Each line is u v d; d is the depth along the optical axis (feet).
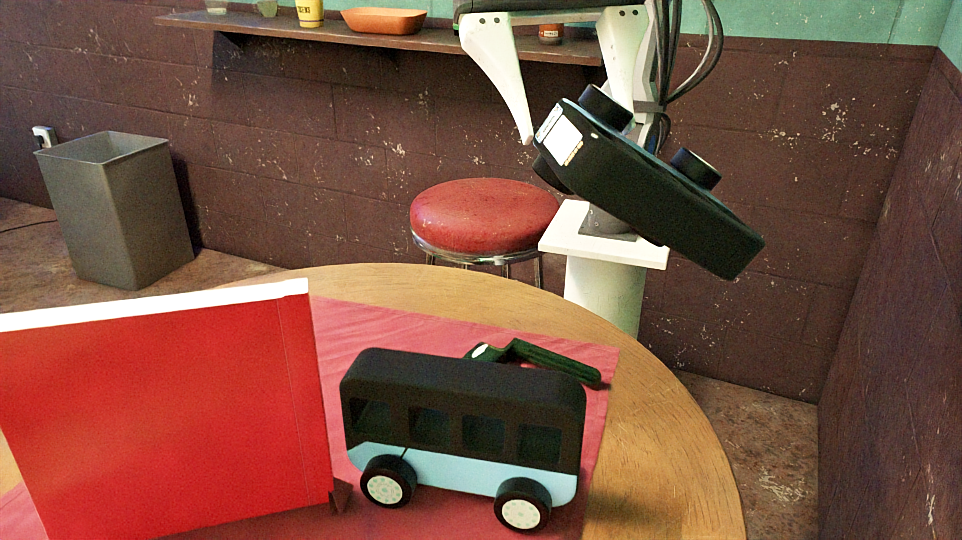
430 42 5.746
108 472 1.316
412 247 7.904
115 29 8.465
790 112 5.508
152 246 8.552
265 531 1.435
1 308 8.099
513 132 6.670
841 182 5.573
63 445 1.263
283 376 1.318
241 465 1.393
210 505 1.420
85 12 8.562
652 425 1.744
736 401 6.577
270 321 1.253
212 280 8.741
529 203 4.762
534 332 2.137
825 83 5.313
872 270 5.318
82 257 8.534
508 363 1.981
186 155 8.917
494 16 1.472
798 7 5.173
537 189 5.026
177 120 8.700
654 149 2.723
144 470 1.336
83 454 1.283
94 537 1.380
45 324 1.149
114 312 1.184
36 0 8.853
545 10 1.531
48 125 9.913
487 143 6.853
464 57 6.551
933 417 3.098
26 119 10.076
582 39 5.925
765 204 5.911
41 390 1.200
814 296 6.079
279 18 7.044
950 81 4.264
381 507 1.492
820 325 6.172
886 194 5.470
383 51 6.660
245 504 1.444
